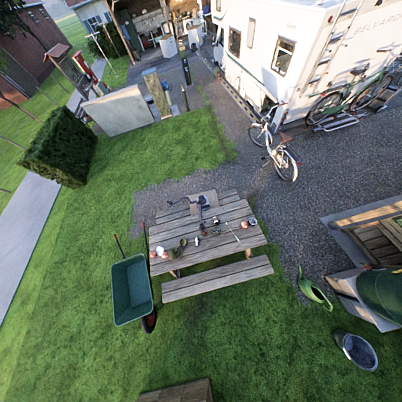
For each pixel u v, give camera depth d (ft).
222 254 5.497
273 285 6.578
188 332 6.331
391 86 9.690
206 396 4.777
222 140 12.250
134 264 7.107
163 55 26.977
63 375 6.429
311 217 7.734
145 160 12.924
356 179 8.295
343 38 6.460
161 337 6.427
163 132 14.617
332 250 6.809
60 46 15.725
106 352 6.542
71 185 12.327
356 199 7.747
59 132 12.048
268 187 9.146
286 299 6.244
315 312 5.864
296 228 7.605
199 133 13.365
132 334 6.689
